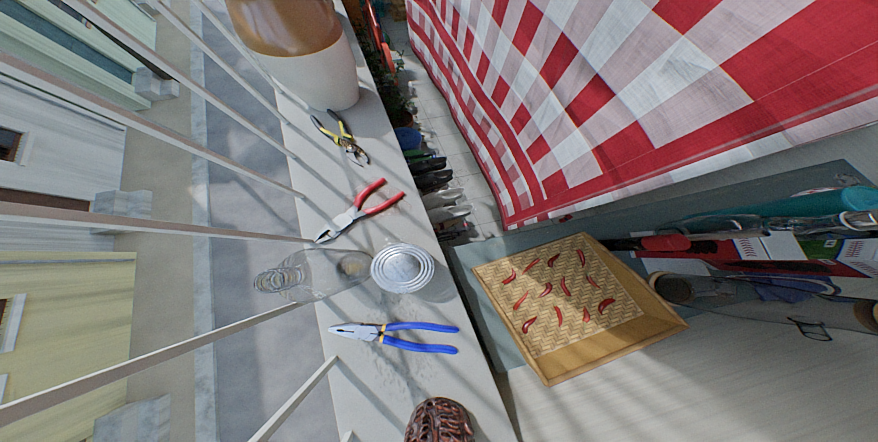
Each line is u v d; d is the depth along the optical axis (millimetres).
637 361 349
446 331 254
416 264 196
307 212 316
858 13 51
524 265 438
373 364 253
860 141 535
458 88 293
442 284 286
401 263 196
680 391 278
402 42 1916
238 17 233
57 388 80
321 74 293
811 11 56
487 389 247
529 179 210
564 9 121
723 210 416
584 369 319
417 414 225
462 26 226
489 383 249
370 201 323
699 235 313
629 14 95
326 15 253
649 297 383
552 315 407
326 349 257
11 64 98
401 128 1229
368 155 352
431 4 285
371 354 257
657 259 452
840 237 478
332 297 277
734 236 277
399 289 188
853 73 52
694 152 83
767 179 526
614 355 327
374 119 378
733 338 352
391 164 347
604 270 438
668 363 330
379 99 394
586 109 129
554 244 455
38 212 90
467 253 448
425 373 251
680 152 87
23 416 72
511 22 159
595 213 1390
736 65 70
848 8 52
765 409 233
